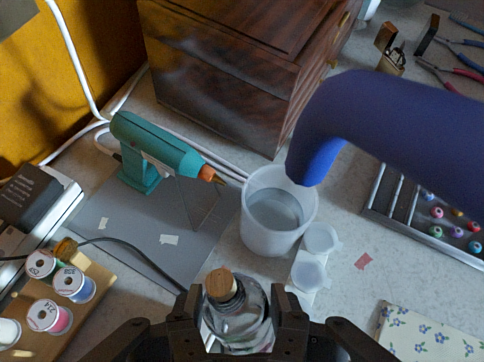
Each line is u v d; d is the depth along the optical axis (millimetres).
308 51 327
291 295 209
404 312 376
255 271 388
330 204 431
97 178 427
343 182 446
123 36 473
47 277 329
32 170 360
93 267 367
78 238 392
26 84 364
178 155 318
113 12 434
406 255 407
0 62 325
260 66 328
